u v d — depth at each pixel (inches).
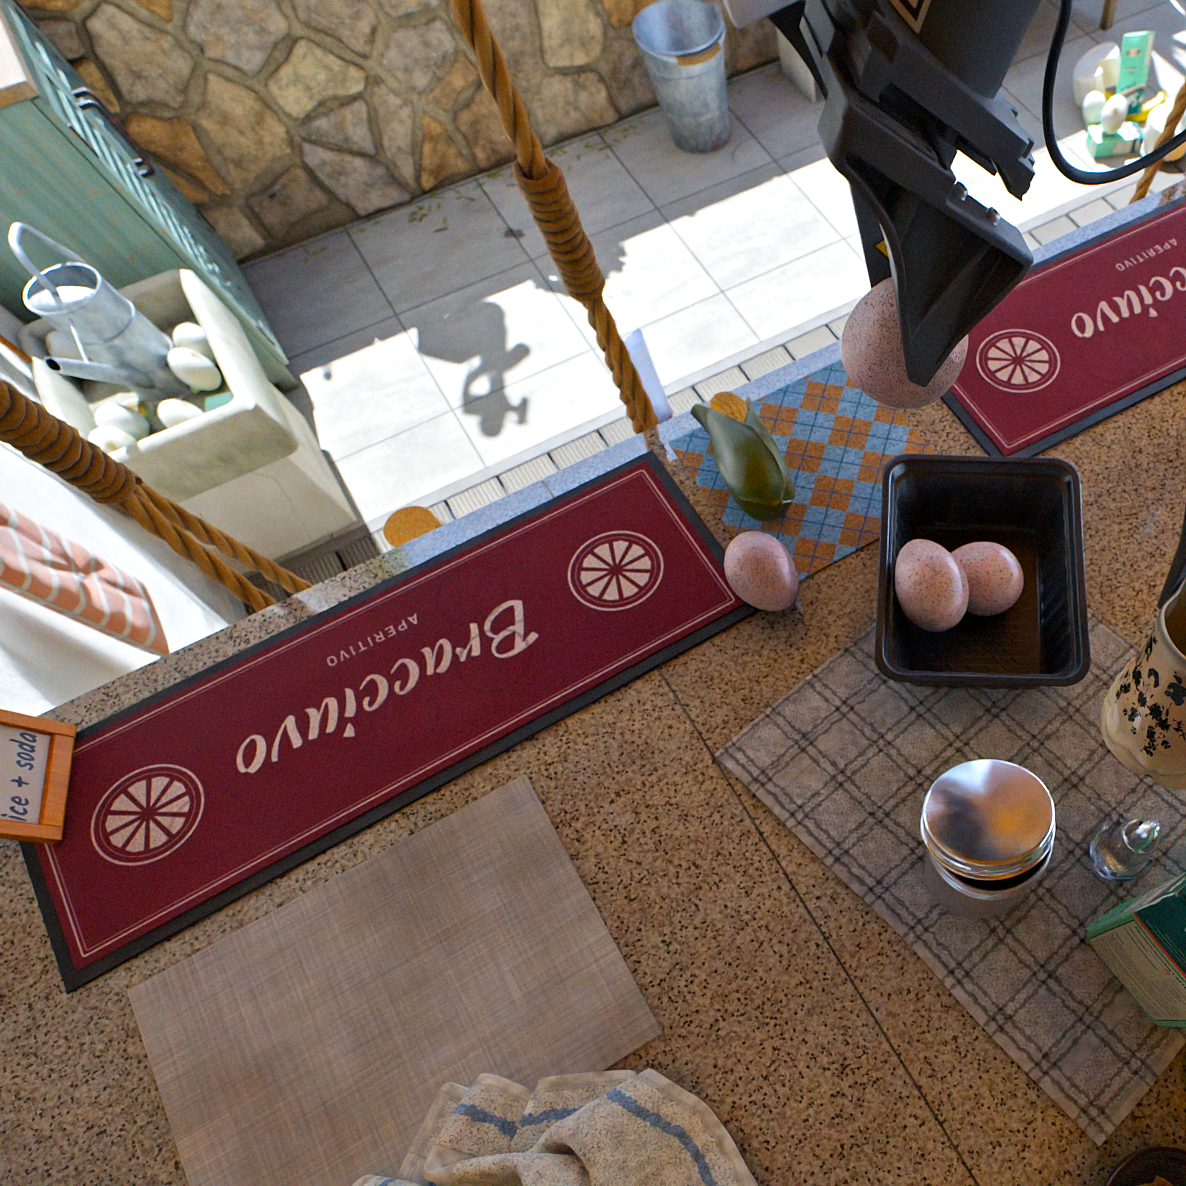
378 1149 17.50
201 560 25.61
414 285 76.36
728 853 20.05
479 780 20.59
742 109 85.94
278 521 62.93
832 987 18.97
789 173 82.60
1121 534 23.55
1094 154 83.57
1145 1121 18.09
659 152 83.38
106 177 53.99
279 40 65.97
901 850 19.98
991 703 21.42
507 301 75.85
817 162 83.24
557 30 75.32
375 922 19.18
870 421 24.73
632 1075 18.08
